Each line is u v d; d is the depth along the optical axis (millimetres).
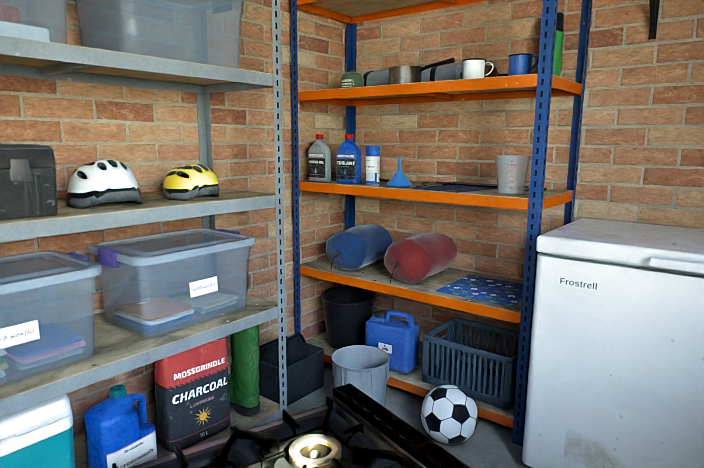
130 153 1879
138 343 1581
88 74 1724
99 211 1408
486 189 2126
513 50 2212
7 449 1302
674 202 1926
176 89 1987
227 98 2189
